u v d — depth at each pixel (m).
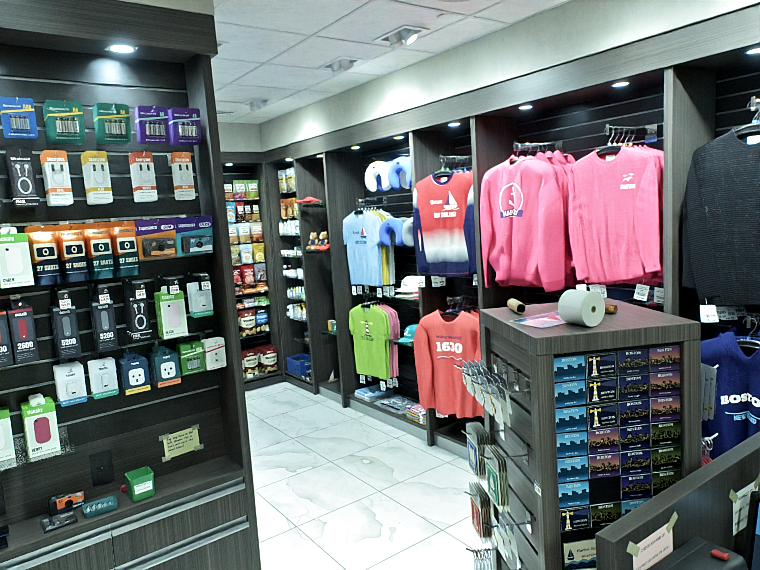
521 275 3.426
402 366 5.269
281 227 6.167
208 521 2.117
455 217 3.923
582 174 3.042
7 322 1.842
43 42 1.822
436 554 3.069
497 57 3.369
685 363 1.144
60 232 1.826
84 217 1.974
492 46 3.389
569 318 1.167
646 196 2.804
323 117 4.988
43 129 1.901
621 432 1.152
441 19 3.095
